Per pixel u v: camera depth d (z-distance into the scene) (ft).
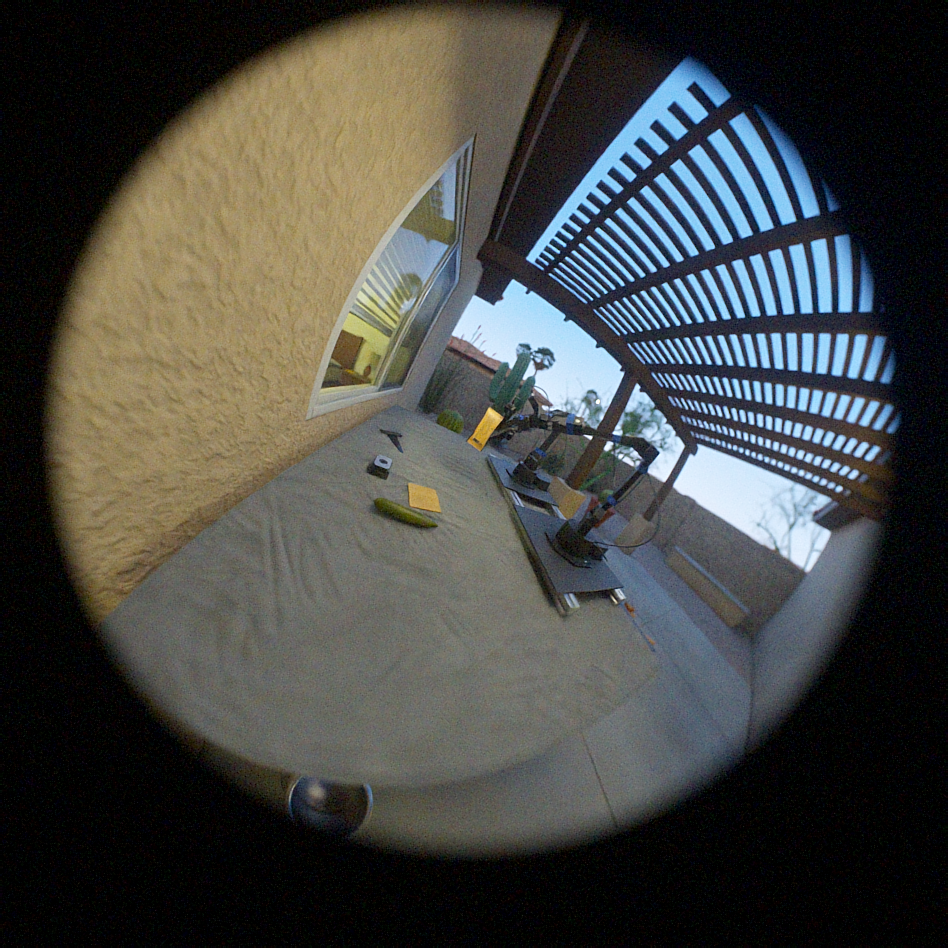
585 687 0.502
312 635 0.414
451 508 1.878
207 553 0.343
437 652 0.601
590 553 1.780
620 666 0.626
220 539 0.437
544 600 1.170
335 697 0.248
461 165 1.129
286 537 0.721
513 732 0.281
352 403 2.391
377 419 3.020
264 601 0.398
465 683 0.486
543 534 1.902
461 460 3.278
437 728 0.266
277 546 0.644
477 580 1.164
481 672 0.557
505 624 0.882
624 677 0.536
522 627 0.889
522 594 1.172
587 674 0.588
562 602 1.125
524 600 1.120
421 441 3.158
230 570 0.381
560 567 1.442
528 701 0.432
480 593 1.063
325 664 0.342
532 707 0.402
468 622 0.826
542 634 0.863
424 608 0.813
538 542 1.713
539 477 3.452
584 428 1.921
